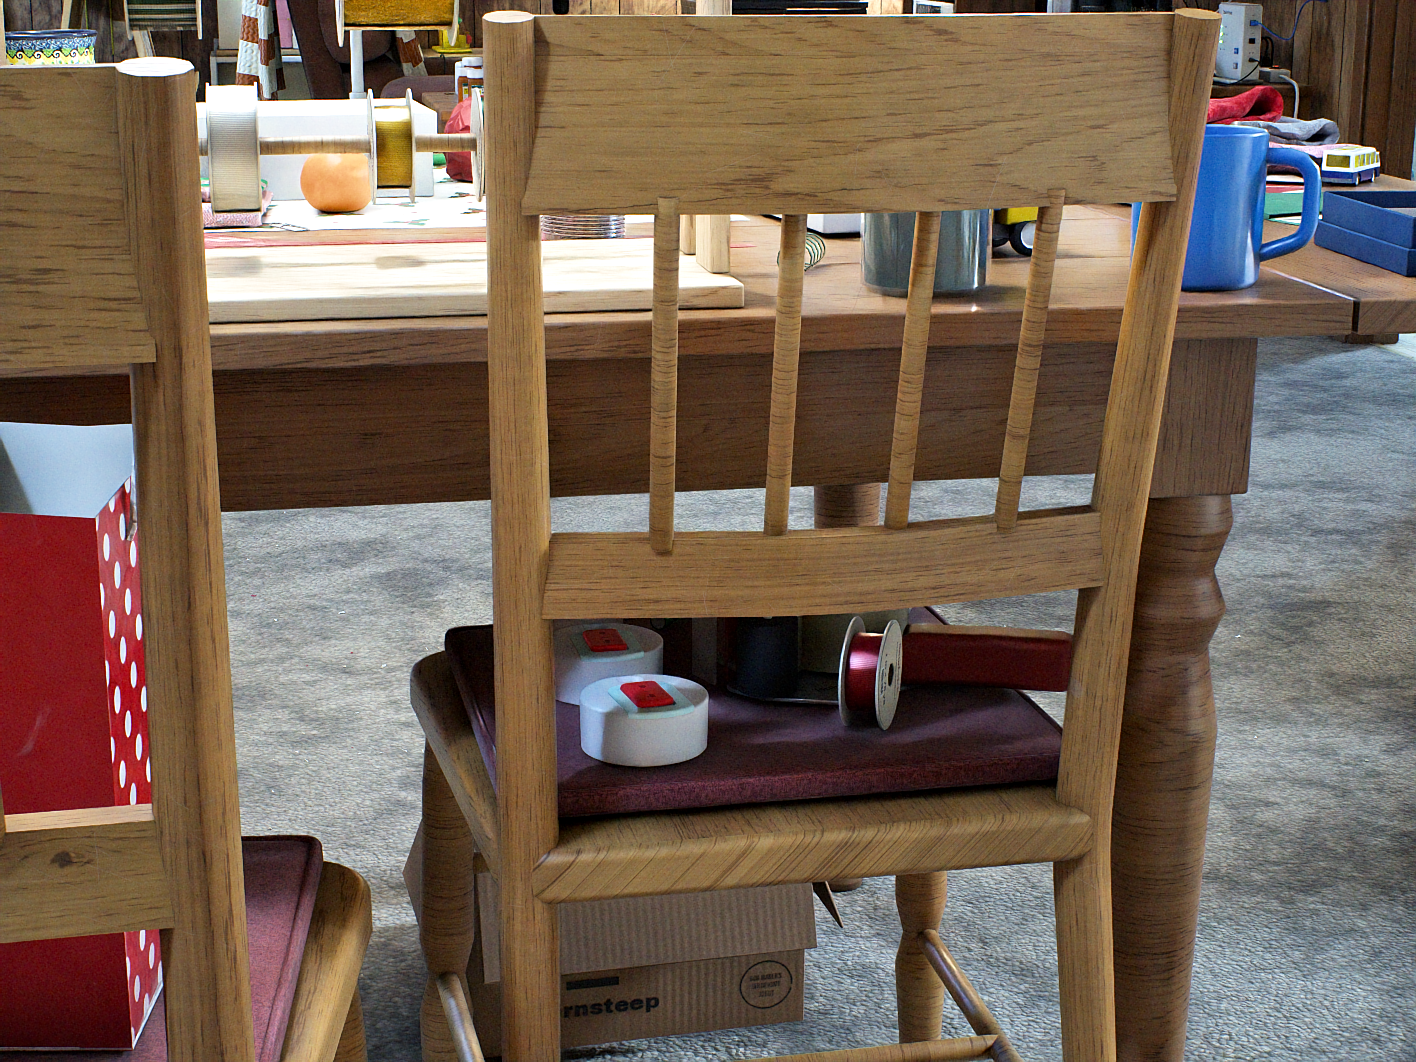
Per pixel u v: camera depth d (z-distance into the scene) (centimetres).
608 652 149.1
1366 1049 204.4
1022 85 119.5
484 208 177.7
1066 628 326.5
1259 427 455.9
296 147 139.1
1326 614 333.2
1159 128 123.2
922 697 151.8
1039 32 119.1
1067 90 120.5
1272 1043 205.6
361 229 165.8
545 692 129.3
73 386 129.8
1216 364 140.6
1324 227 158.2
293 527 379.2
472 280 133.4
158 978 109.8
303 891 122.1
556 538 127.0
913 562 129.2
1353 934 227.8
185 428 79.8
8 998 103.1
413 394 133.7
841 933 227.9
